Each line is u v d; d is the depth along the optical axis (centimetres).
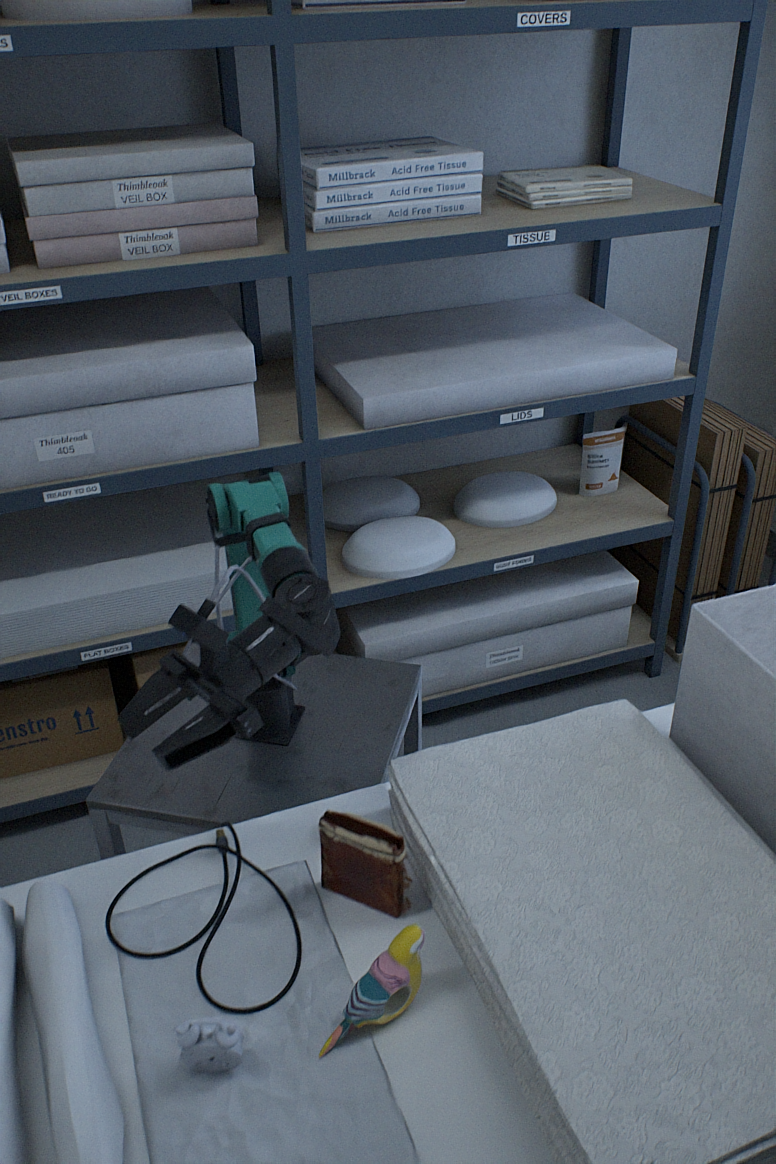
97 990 104.2
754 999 92.2
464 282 266.6
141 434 200.5
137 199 184.2
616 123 253.2
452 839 109.4
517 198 223.6
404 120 239.9
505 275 269.8
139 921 111.3
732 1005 91.7
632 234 214.9
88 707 239.2
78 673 233.8
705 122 267.7
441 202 210.2
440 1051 97.7
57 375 188.2
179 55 216.3
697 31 254.2
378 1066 96.4
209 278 188.2
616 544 259.0
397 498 263.7
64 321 214.2
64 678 232.8
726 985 93.5
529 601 262.3
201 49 217.2
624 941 97.7
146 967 106.2
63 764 245.2
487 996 97.3
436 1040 98.7
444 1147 89.9
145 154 180.5
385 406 215.9
